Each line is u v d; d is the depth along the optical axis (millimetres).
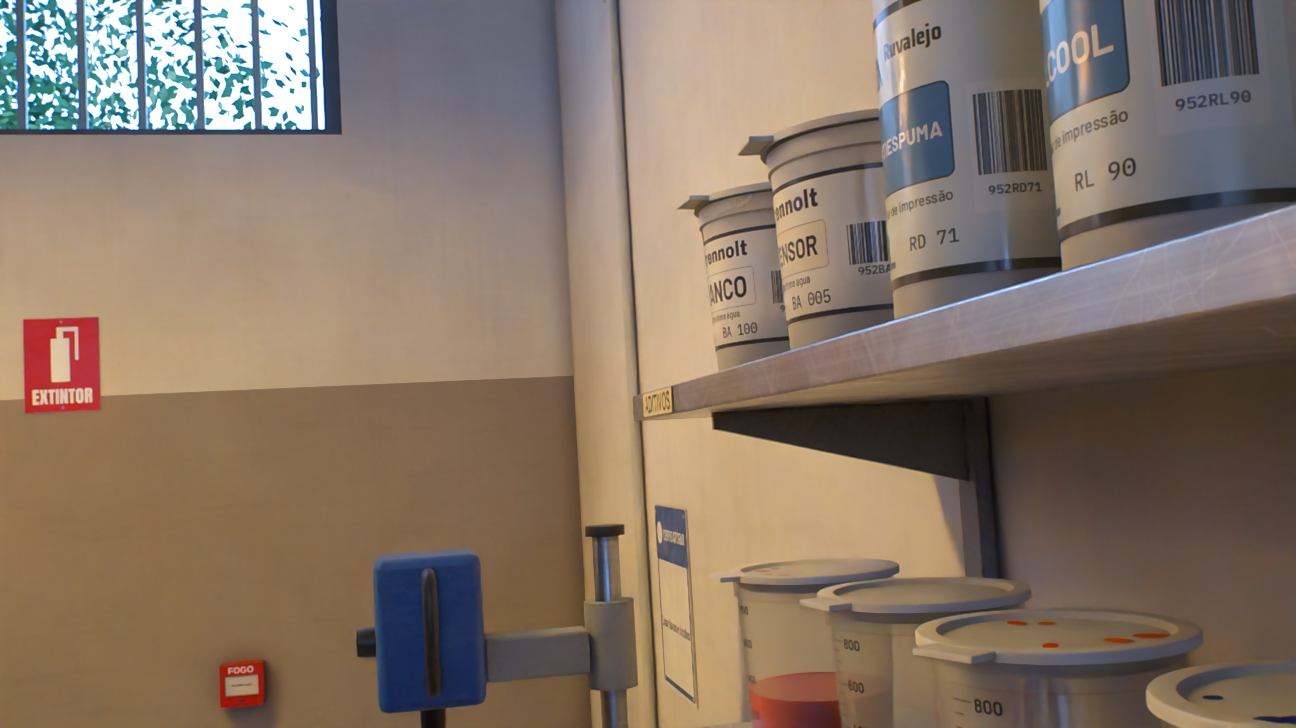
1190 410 602
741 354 790
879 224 616
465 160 2725
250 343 2599
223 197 2611
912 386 540
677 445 1729
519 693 2655
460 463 2669
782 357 539
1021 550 773
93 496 2511
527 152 2755
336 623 2589
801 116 1151
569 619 2690
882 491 994
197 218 2597
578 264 2590
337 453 2617
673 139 1675
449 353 2683
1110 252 374
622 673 1367
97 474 2516
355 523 2613
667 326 1761
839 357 469
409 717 2604
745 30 1319
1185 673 407
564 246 2755
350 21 2697
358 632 1331
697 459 1615
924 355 393
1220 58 355
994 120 472
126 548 2516
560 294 2745
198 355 2575
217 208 2607
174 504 2542
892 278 512
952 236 477
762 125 1273
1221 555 584
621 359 2136
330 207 2656
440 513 2652
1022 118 471
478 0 2760
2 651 2453
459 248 2706
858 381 463
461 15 2749
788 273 659
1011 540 786
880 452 798
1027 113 471
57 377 2513
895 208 504
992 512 801
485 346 2701
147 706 2500
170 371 2561
